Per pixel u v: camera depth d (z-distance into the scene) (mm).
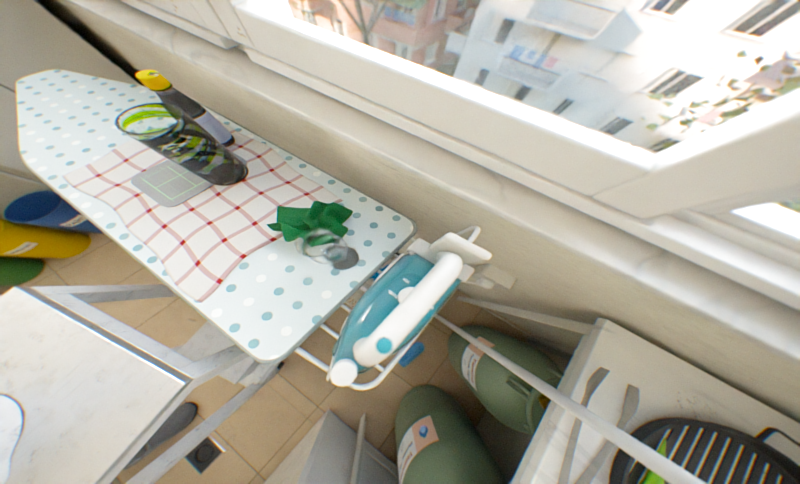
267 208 367
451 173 253
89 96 475
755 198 157
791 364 249
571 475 289
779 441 314
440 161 261
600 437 308
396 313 192
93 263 1124
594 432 310
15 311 330
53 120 438
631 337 369
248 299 301
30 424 274
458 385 954
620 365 350
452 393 940
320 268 325
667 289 201
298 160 418
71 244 1097
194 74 507
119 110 459
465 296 1128
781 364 259
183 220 350
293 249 337
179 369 320
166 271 313
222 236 341
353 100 263
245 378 765
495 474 541
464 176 252
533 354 657
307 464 624
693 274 209
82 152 405
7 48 583
